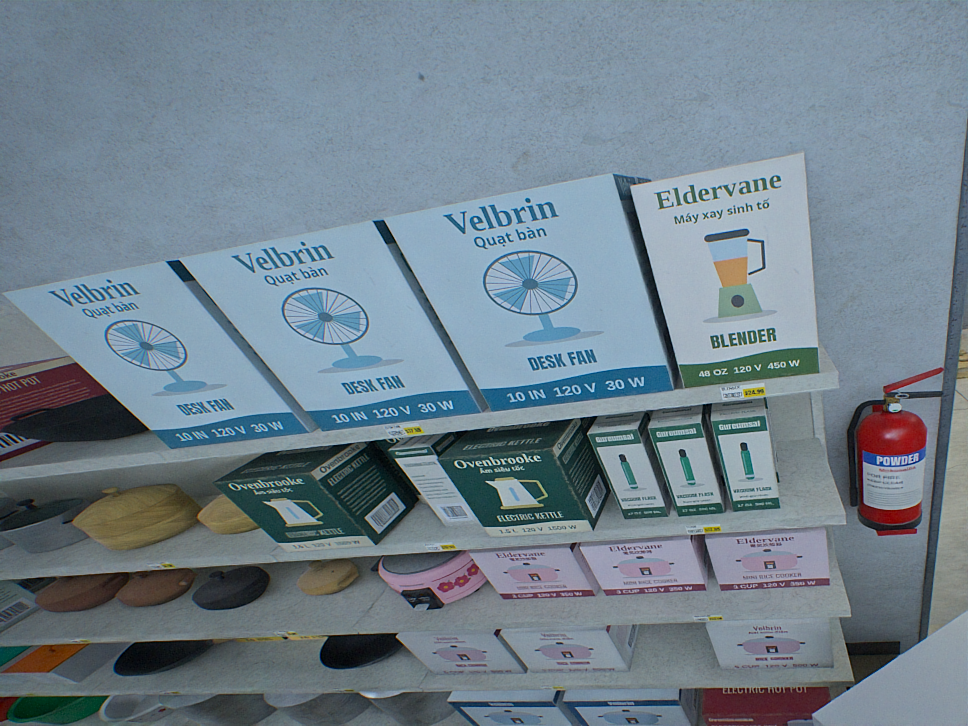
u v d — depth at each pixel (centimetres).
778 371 77.5
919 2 78.5
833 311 110.6
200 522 139.1
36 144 101.3
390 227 67.7
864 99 86.6
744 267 68.0
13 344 125.9
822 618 125.8
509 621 127.9
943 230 98.7
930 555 156.0
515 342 77.3
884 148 90.9
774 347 75.0
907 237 100.0
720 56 84.4
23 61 92.4
